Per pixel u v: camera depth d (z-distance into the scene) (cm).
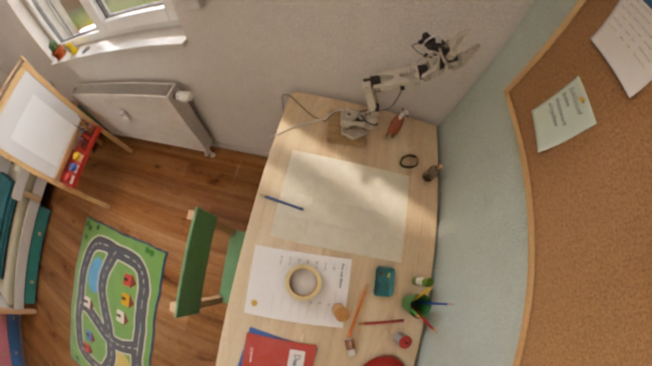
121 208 136.0
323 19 55.8
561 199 25.1
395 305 62.2
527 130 35.7
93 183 140.8
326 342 58.1
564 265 21.5
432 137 82.3
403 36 54.7
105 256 122.7
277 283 63.4
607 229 14.3
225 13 57.0
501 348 29.4
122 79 93.0
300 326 59.5
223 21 60.1
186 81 92.1
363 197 73.0
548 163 29.2
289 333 58.7
